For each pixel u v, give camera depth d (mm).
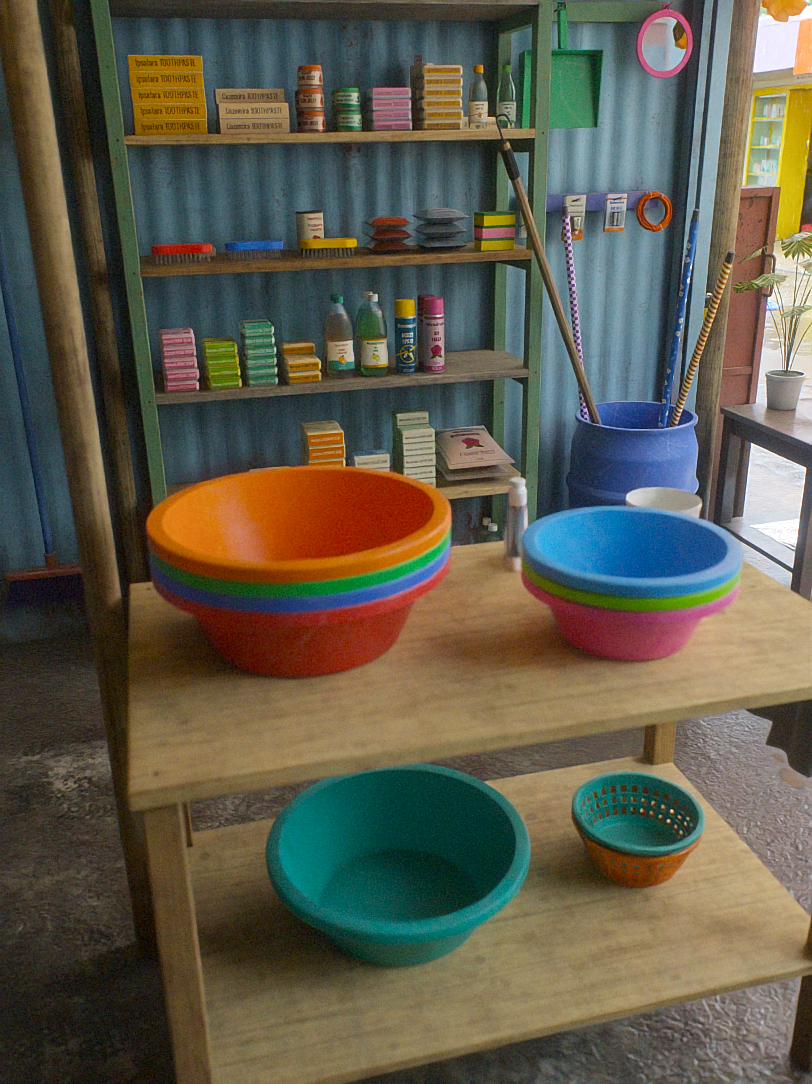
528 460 2886
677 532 1469
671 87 2949
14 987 1783
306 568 1192
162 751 1178
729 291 3242
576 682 1309
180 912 1185
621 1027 1673
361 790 1753
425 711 1249
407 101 2496
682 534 1463
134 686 1324
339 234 2865
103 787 2335
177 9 2416
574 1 2775
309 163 2778
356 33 2693
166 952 1200
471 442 2954
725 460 3340
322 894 1659
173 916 1185
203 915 1627
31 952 1859
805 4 2826
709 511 3709
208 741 1196
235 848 1781
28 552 2961
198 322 2843
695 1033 1660
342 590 1213
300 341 2729
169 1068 1618
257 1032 1410
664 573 1474
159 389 2640
